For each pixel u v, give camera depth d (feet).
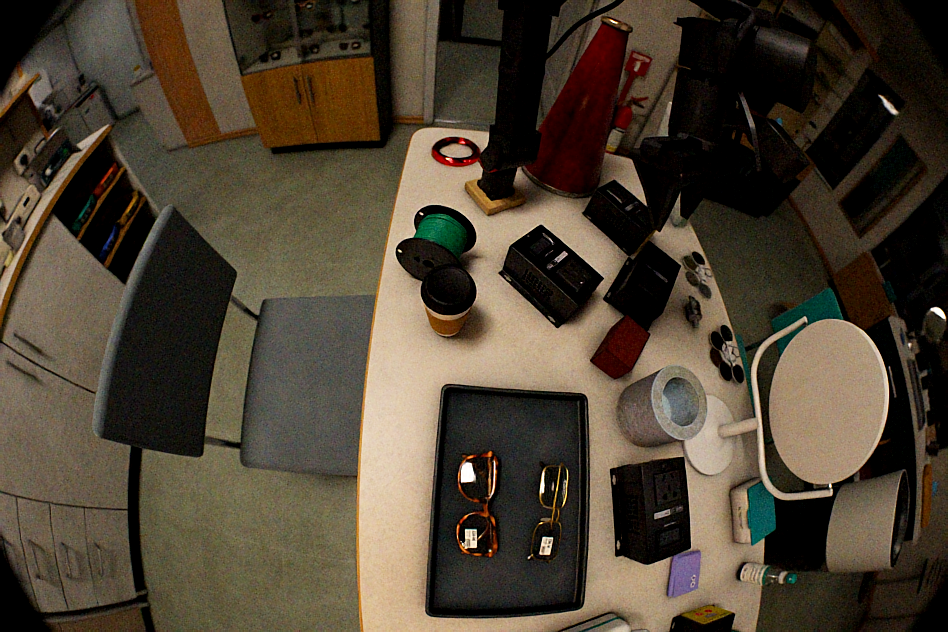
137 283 0.978
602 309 1.637
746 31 0.319
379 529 1.048
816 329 0.813
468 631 0.889
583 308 1.621
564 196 2.003
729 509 1.208
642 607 0.969
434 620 0.899
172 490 2.503
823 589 2.397
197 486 2.646
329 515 2.904
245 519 2.646
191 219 4.347
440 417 1.218
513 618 0.934
